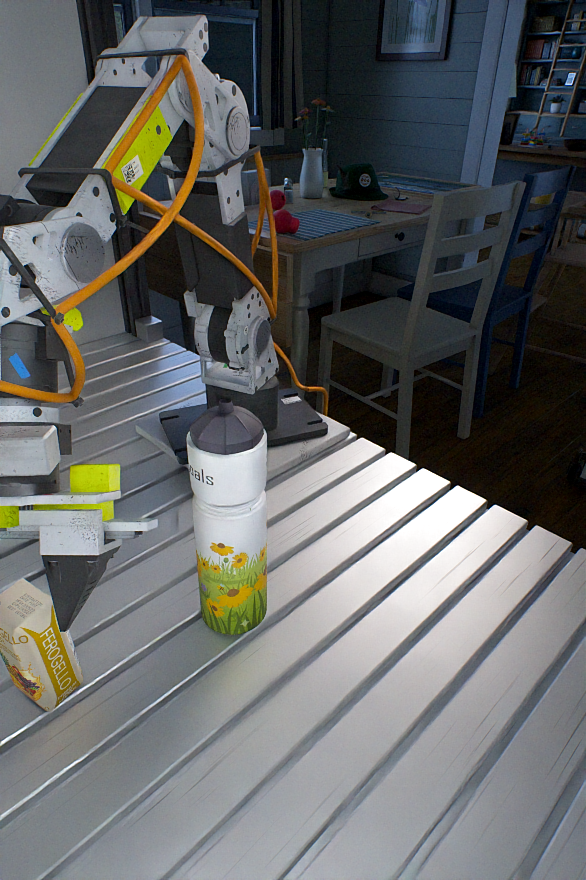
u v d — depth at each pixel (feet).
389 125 10.928
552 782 1.348
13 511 1.269
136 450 2.520
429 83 10.075
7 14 2.611
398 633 1.706
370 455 2.516
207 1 9.455
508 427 7.775
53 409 1.352
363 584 1.870
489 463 7.030
